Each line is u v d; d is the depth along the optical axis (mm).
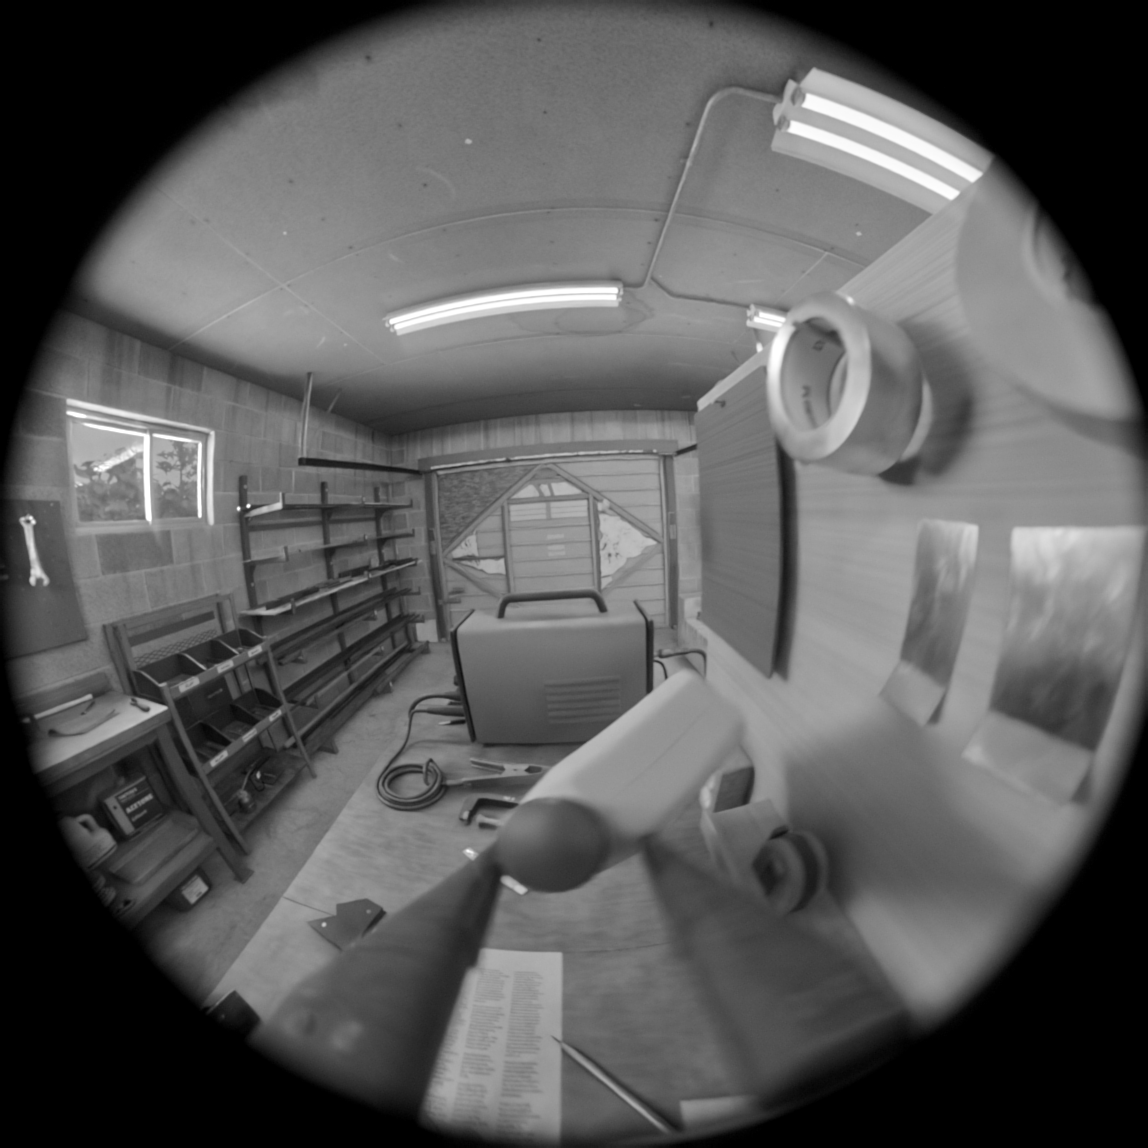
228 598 1330
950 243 73
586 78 349
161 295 560
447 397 3020
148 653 827
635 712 176
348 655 2625
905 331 122
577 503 4216
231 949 444
